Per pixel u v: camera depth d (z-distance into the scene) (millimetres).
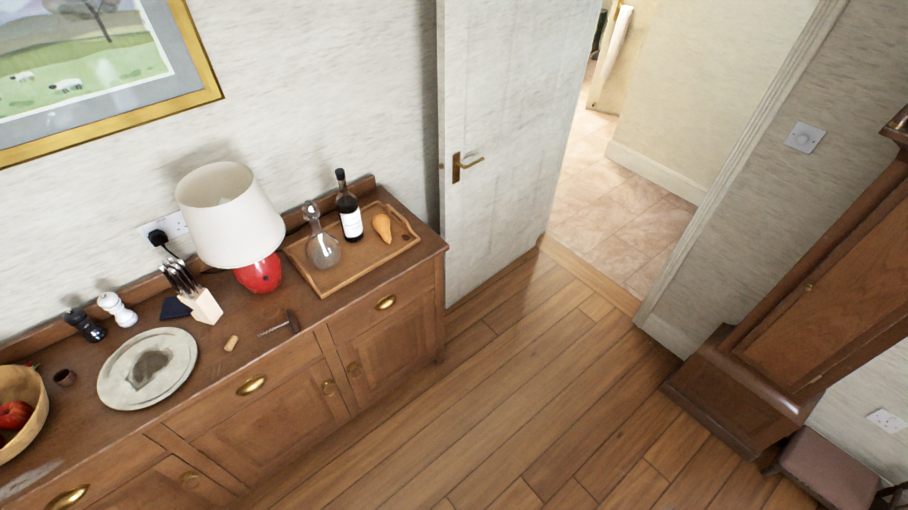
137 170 1203
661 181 3172
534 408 2076
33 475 1055
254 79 1257
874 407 1612
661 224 2923
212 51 1147
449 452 1945
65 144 1047
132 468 1234
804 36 1253
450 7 1286
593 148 3537
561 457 1924
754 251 1684
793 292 1418
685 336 2161
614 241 2821
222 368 1243
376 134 1663
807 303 1398
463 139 1684
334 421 1862
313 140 1502
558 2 1604
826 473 1682
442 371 2213
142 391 1192
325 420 1814
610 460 1914
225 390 1289
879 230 1158
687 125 2842
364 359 1723
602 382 2161
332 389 1688
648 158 3180
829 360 1433
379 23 1400
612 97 3777
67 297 1287
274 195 1534
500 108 1740
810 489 1688
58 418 1150
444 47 1361
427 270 1612
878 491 1712
